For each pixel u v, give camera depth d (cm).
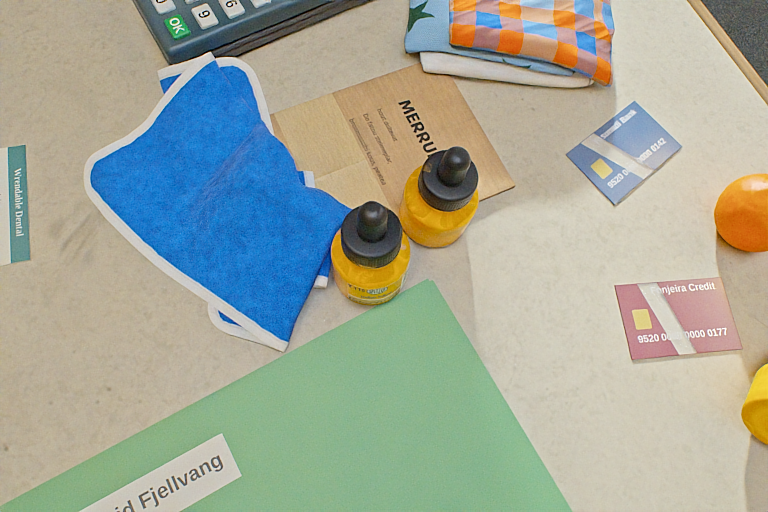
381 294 34.2
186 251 36.5
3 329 34.2
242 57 42.5
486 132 42.3
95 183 37.2
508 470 33.4
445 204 33.0
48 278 35.5
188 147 38.2
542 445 35.0
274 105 41.4
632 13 47.8
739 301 39.6
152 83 41.0
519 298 38.1
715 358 38.0
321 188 39.0
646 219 41.1
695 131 44.2
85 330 34.7
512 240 39.5
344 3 43.8
